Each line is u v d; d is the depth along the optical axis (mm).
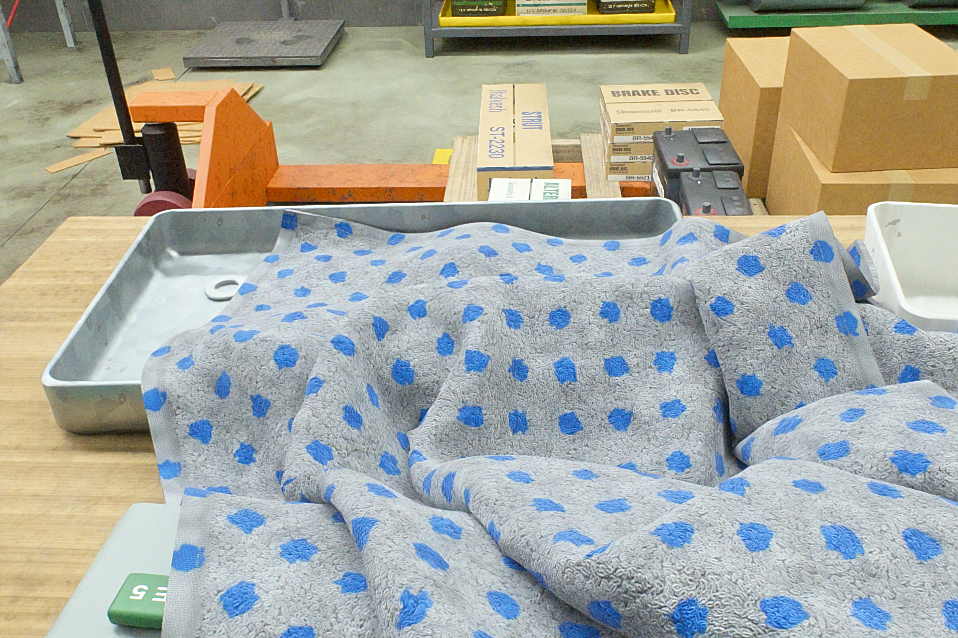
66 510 363
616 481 295
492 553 266
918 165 1874
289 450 335
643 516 273
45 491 373
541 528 258
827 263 372
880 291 419
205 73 3781
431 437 353
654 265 473
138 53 4059
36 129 3290
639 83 3494
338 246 519
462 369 364
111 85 2263
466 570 254
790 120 2101
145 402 375
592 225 525
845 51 1913
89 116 3387
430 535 261
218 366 378
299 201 2627
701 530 237
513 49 3921
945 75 1773
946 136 1841
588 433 370
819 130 1929
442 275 468
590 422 371
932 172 1866
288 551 268
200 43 3913
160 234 523
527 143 2267
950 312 455
